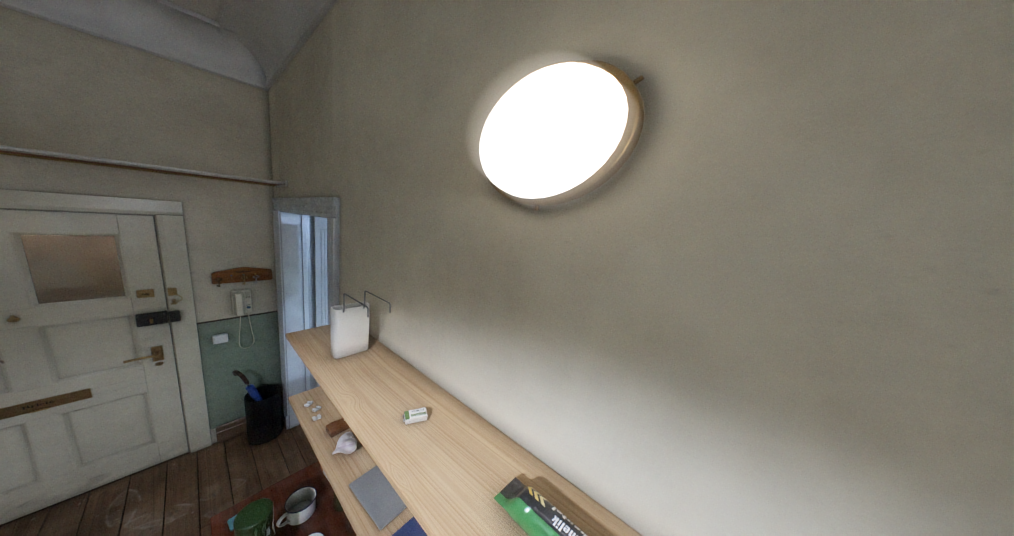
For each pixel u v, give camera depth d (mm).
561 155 344
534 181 382
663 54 321
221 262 1714
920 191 216
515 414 524
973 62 198
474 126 534
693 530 340
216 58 1485
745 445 300
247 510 898
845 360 248
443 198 617
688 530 344
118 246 1416
